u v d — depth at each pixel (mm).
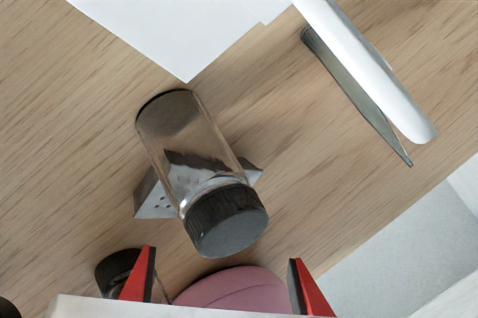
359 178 410
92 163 307
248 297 390
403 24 332
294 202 397
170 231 366
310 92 337
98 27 259
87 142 297
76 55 264
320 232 434
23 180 296
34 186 301
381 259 1171
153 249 234
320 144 369
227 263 413
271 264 436
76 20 253
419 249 1155
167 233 366
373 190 427
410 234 1171
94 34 261
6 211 305
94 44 264
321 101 345
